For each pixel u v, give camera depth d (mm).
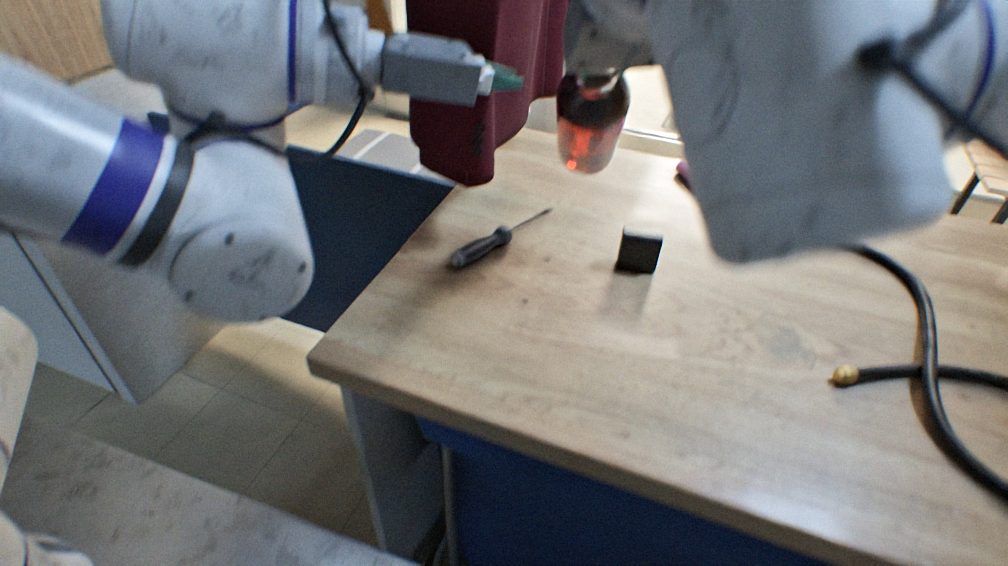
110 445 1589
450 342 691
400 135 3111
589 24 398
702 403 634
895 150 209
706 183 250
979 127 196
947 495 558
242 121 493
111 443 1594
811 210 216
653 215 926
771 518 534
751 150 226
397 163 2868
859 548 515
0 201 331
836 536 522
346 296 1626
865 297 786
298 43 465
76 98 354
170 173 377
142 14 426
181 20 435
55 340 1643
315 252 1556
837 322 745
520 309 741
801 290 793
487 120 719
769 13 216
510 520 984
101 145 351
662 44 256
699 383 656
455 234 865
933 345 679
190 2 435
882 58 201
